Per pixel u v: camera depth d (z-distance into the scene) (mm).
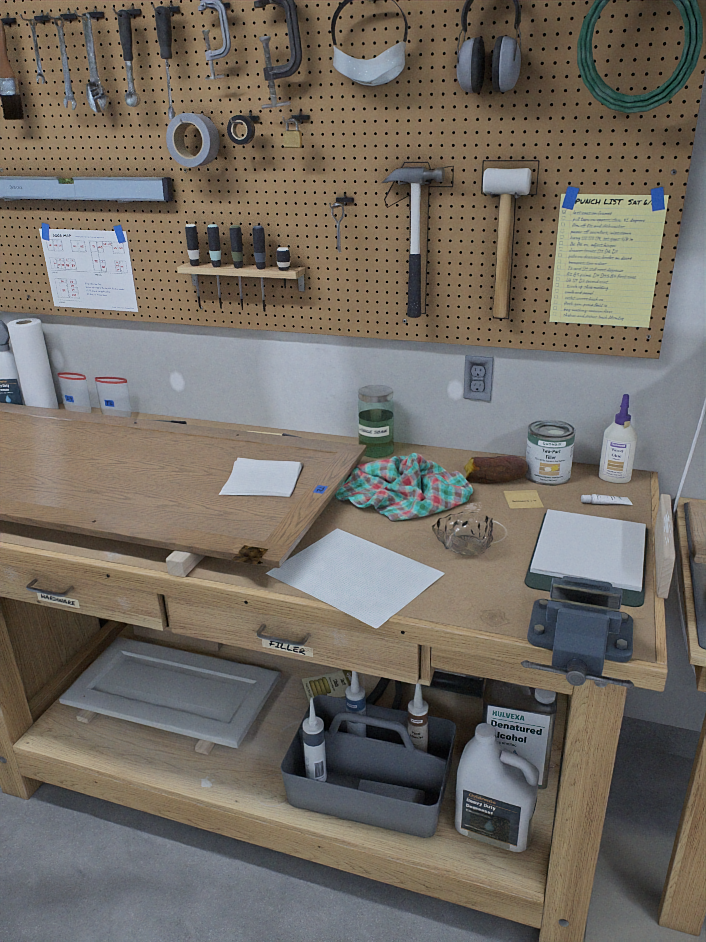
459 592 1424
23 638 2148
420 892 1732
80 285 2132
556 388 1844
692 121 1500
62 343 2273
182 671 2222
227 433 1984
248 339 2062
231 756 1972
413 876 1716
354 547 1572
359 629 1388
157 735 2044
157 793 1900
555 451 1759
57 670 2309
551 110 1571
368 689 2181
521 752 1821
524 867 1670
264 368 2084
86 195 1974
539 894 1613
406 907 1810
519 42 1538
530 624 1312
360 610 1381
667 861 1900
